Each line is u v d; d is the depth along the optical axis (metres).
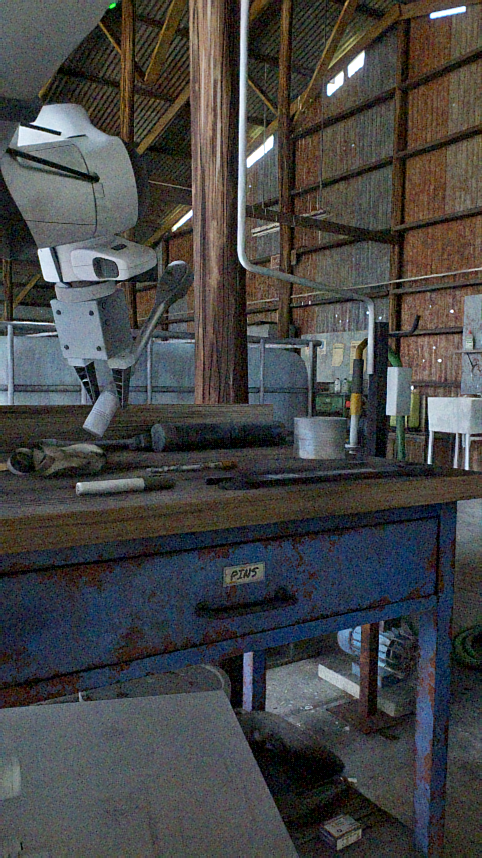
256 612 0.909
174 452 1.397
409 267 8.473
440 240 8.073
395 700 2.137
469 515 5.410
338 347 9.325
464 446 7.254
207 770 0.370
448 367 8.011
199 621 0.910
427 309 8.252
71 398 2.021
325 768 1.399
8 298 10.146
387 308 8.809
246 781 0.360
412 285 8.429
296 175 10.263
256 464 1.226
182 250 13.219
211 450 1.449
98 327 0.810
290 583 0.988
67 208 0.659
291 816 1.283
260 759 1.490
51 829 0.319
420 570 1.132
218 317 1.757
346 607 1.049
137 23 8.208
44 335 2.389
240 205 1.670
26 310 17.424
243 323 1.782
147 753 0.385
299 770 1.450
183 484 0.975
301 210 10.180
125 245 0.789
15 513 0.748
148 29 8.322
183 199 6.808
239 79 1.773
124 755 0.383
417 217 8.364
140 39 8.475
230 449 1.477
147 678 1.290
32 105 0.197
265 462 1.259
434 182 8.138
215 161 1.745
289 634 0.996
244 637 0.953
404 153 8.285
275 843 0.312
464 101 7.731
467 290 7.771
